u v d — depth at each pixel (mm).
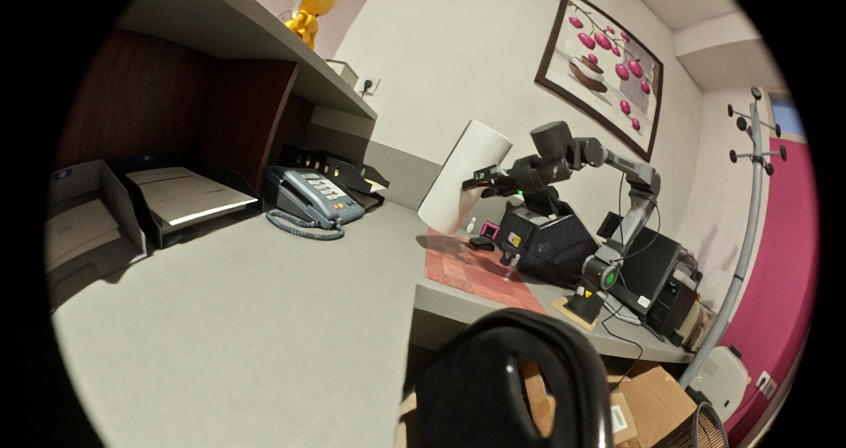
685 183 1021
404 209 1015
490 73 922
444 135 1009
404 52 894
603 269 485
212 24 148
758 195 237
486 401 225
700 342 554
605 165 1026
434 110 978
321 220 461
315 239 412
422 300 423
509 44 871
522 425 159
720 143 701
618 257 473
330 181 669
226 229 297
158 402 54
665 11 522
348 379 177
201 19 120
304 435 110
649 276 762
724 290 618
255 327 177
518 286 599
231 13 135
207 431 68
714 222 789
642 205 462
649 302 714
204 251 224
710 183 836
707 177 864
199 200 267
